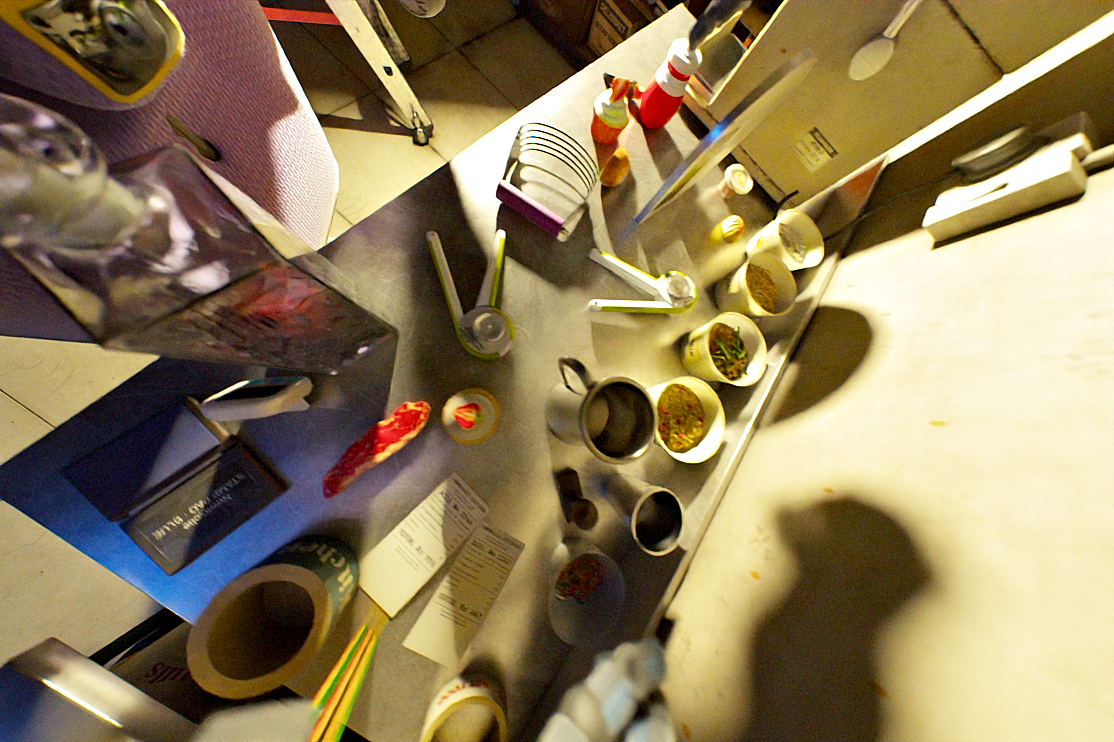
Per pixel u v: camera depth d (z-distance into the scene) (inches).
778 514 10.01
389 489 11.42
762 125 17.96
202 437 9.76
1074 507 5.76
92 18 5.77
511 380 13.55
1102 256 8.12
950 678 5.51
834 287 16.16
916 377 9.66
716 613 9.36
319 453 10.98
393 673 10.47
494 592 11.76
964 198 11.78
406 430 11.63
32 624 28.83
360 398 11.68
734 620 8.84
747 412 13.95
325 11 48.71
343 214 43.90
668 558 11.66
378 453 11.20
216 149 10.38
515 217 15.11
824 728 6.22
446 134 51.13
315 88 46.00
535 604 12.19
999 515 6.39
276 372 11.03
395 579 10.90
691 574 10.93
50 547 30.03
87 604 30.07
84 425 9.34
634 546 13.55
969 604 5.91
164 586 9.22
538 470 13.19
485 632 11.50
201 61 9.68
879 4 12.40
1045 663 4.94
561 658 12.11
